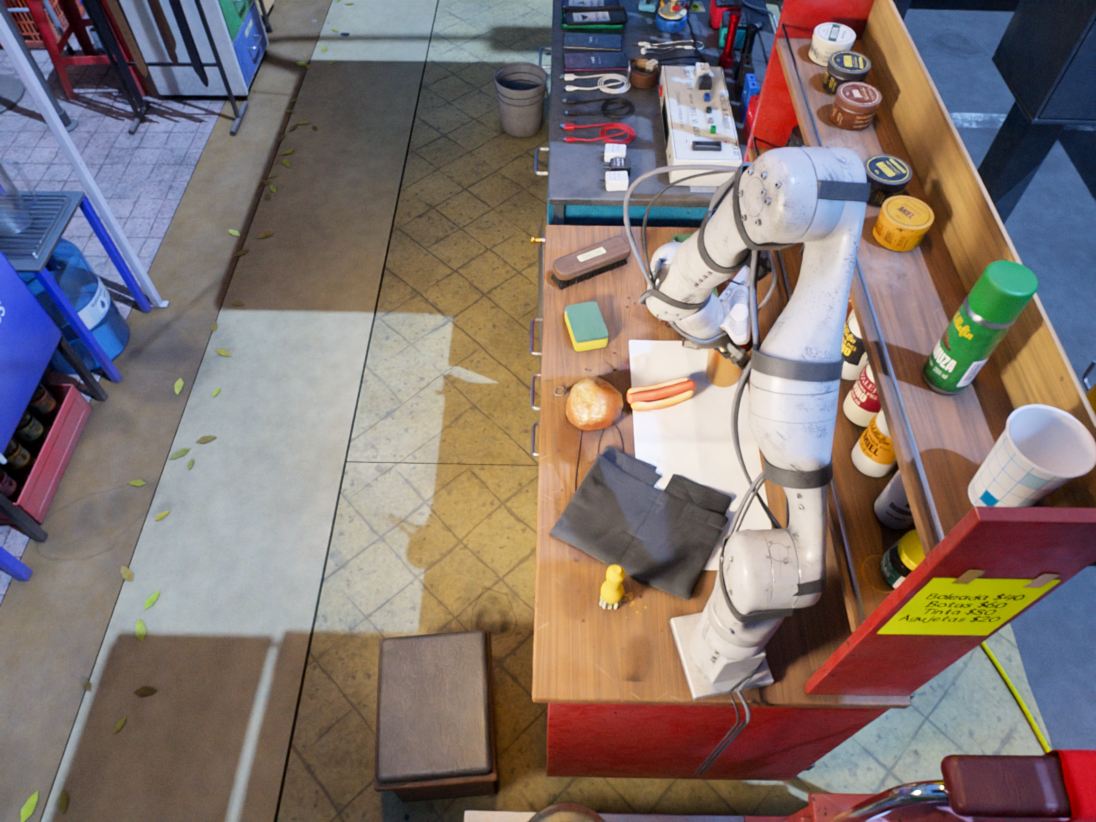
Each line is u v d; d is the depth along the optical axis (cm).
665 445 135.3
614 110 191.0
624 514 126.9
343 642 192.0
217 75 316.8
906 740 179.0
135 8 294.4
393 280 265.3
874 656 96.7
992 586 78.2
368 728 180.1
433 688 155.1
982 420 84.9
